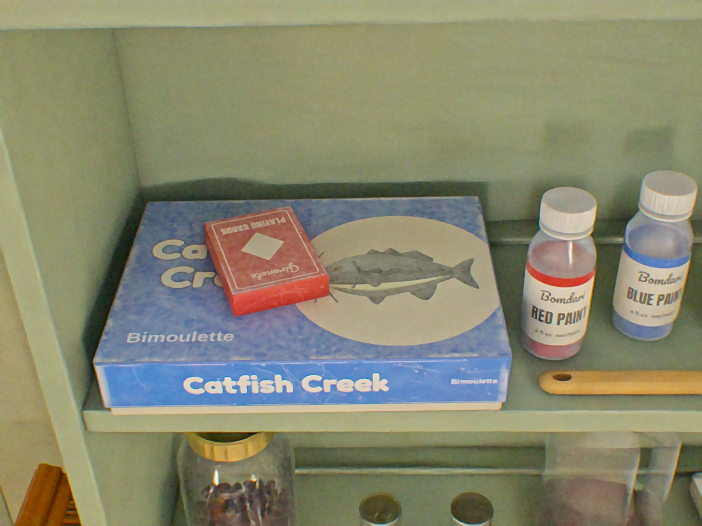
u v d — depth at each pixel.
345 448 0.949
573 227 0.584
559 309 0.615
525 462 0.928
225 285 0.625
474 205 0.720
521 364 0.642
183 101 0.730
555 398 0.614
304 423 0.616
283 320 0.612
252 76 0.717
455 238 0.684
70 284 0.596
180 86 0.723
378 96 0.724
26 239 0.528
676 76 0.709
